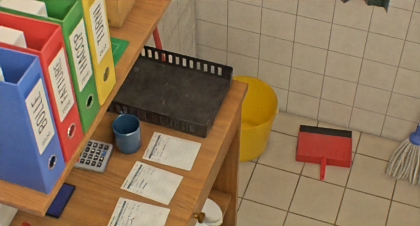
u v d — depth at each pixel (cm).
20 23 139.1
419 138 306.1
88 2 145.1
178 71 239.6
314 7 299.8
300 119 348.1
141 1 189.3
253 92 334.0
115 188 209.9
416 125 327.5
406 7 284.0
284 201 317.7
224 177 274.8
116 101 223.0
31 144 138.1
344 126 344.1
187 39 323.4
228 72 234.0
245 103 339.7
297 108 346.4
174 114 227.5
